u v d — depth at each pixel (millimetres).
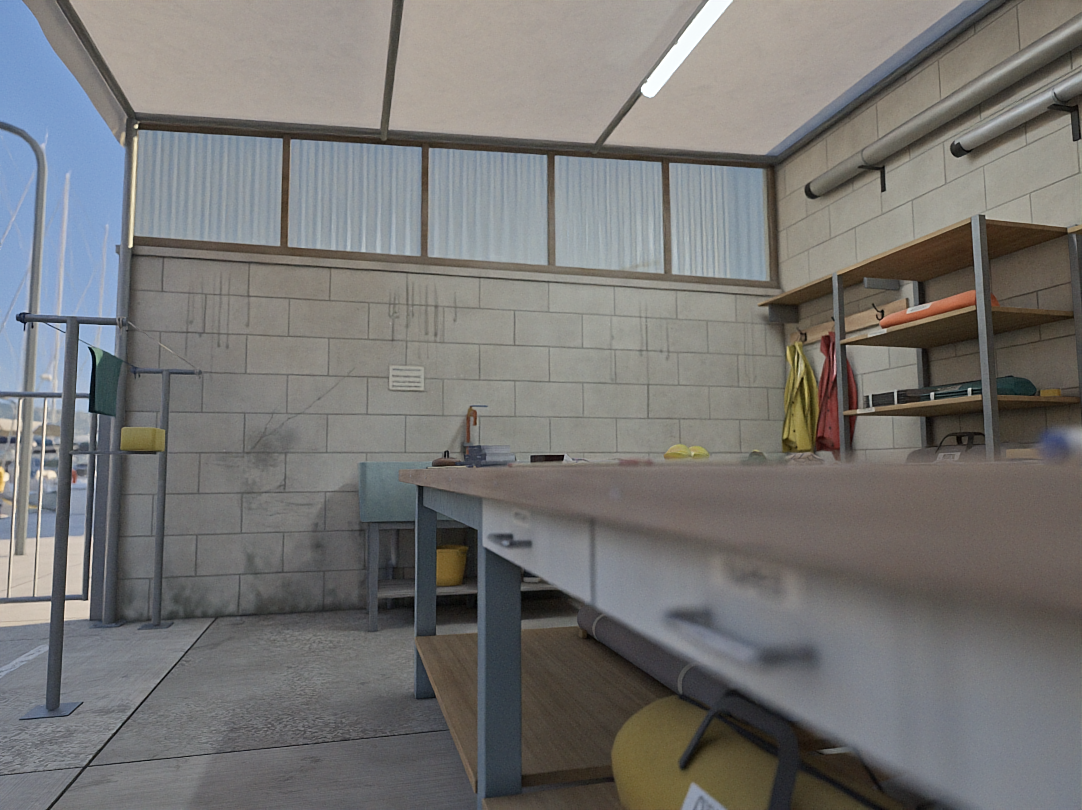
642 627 593
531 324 4490
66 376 2445
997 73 3202
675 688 1773
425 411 4268
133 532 3806
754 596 431
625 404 4608
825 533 287
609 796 1257
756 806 855
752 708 944
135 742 2085
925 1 3314
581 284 4602
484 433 4350
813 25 3438
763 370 4896
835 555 281
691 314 4790
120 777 1847
